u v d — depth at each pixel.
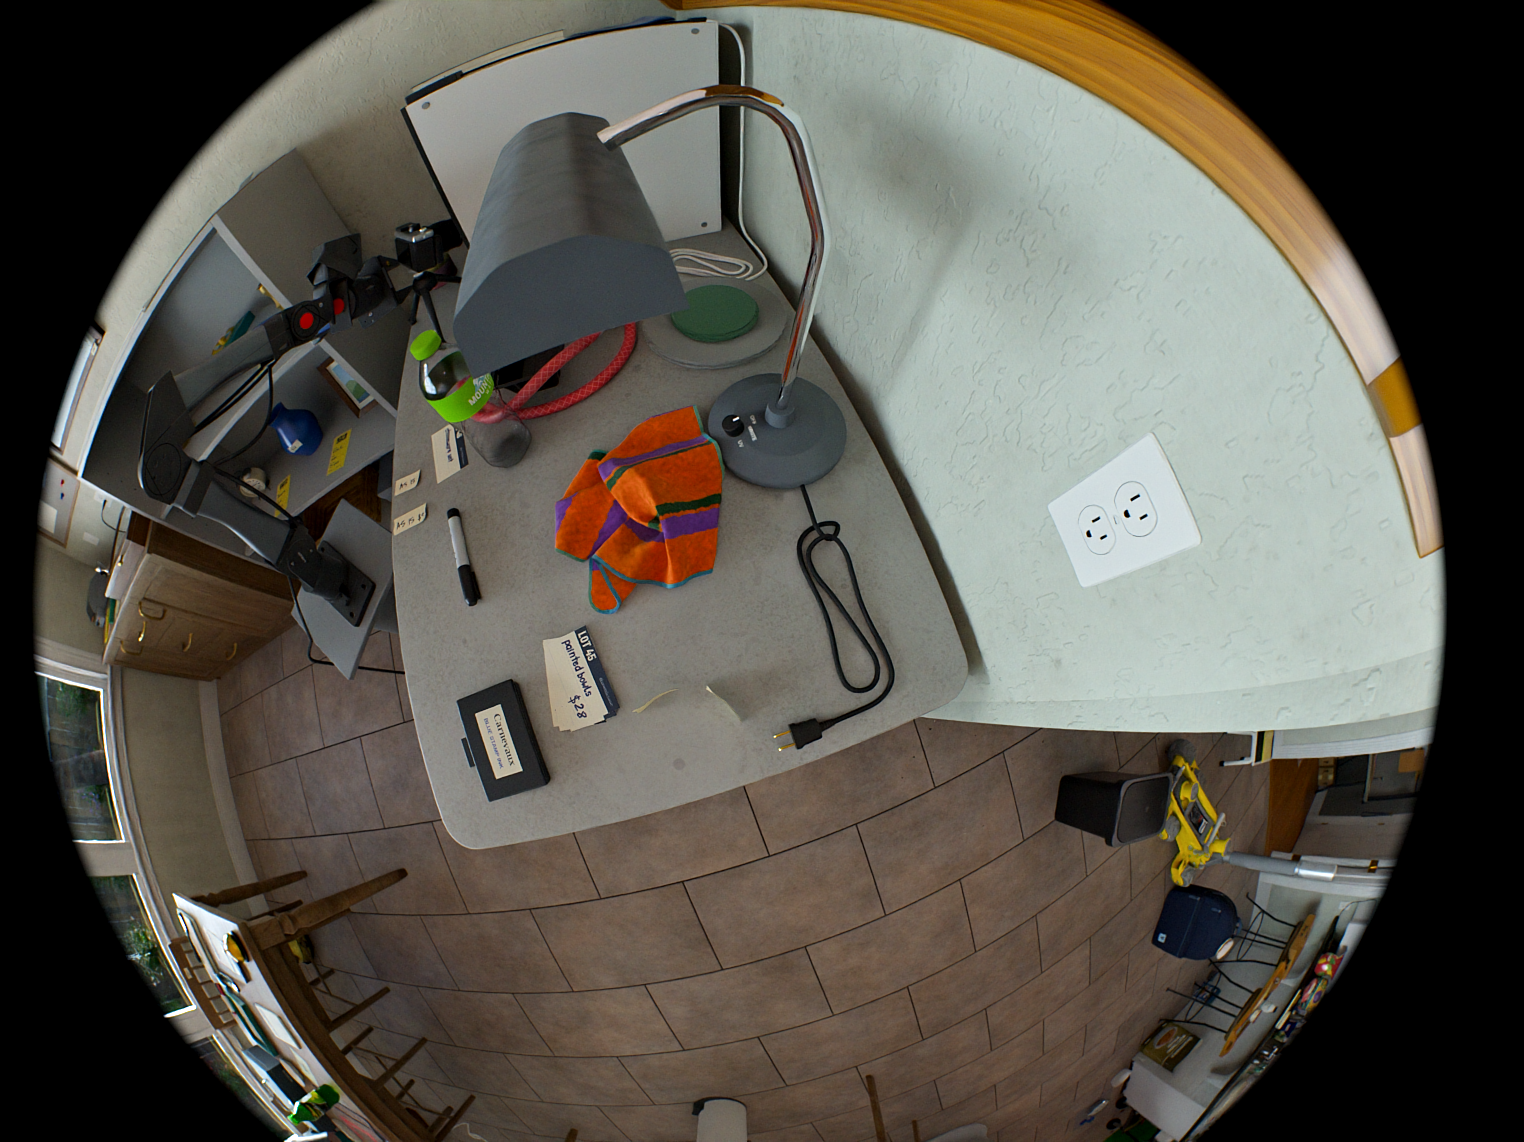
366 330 0.557
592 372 0.482
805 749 0.396
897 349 0.374
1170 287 0.096
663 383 0.478
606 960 0.955
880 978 0.946
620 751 0.393
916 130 0.173
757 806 1.069
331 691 1.094
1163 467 0.153
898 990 0.934
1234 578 0.123
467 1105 0.638
